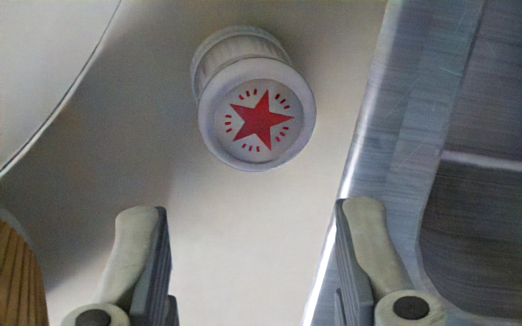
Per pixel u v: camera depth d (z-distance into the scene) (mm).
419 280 400
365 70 360
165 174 367
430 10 351
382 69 357
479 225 501
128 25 341
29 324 288
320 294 395
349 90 363
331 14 350
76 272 379
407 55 356
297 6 347
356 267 222
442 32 356
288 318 402
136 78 350
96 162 361
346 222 239
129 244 234
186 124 360
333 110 365
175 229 377
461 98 559
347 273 224
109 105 352
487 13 539
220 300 393
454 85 365
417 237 393
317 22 350
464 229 492
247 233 382
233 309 396
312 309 398
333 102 364
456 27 356
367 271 219
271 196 377
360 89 363
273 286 394
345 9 350
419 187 382
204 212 376
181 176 368
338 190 379
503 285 447
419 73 361
